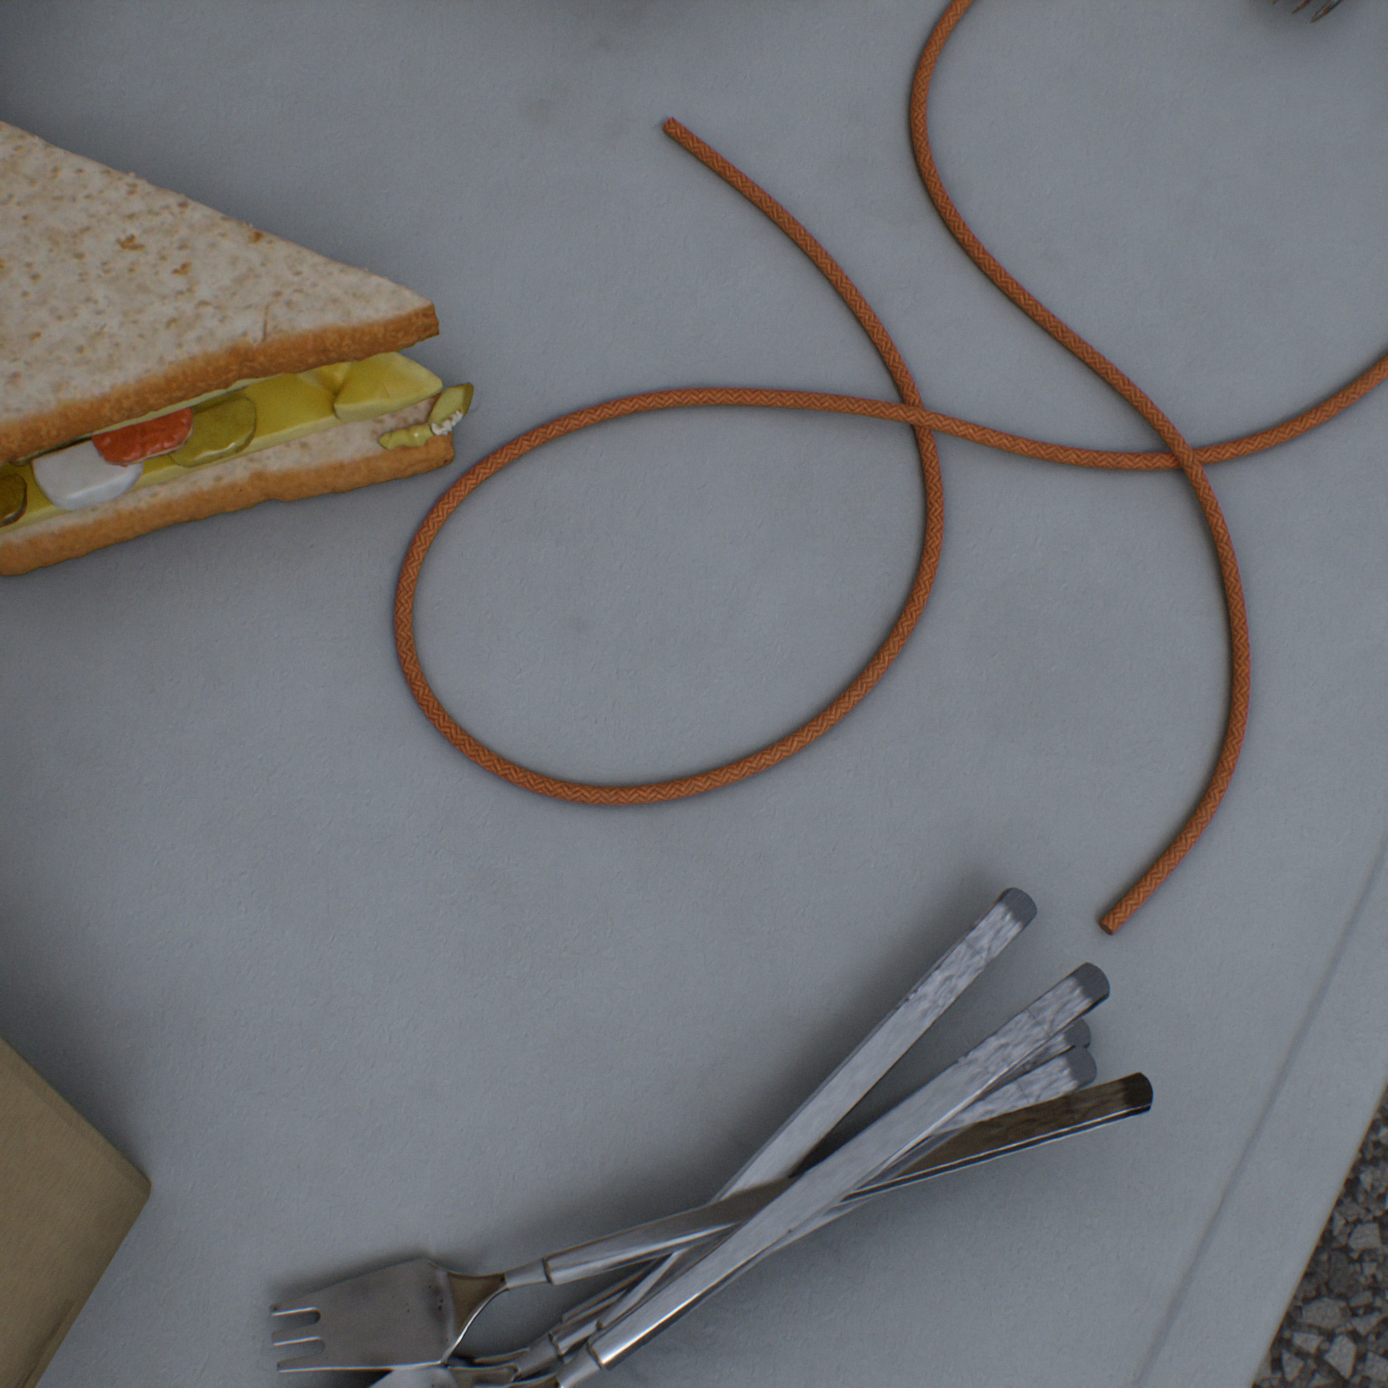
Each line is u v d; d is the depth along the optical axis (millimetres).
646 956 545
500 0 636
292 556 580
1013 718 563
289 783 560
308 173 618
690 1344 515
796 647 570
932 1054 536
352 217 613
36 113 626
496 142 620
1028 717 563
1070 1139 529
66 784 561
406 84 627
